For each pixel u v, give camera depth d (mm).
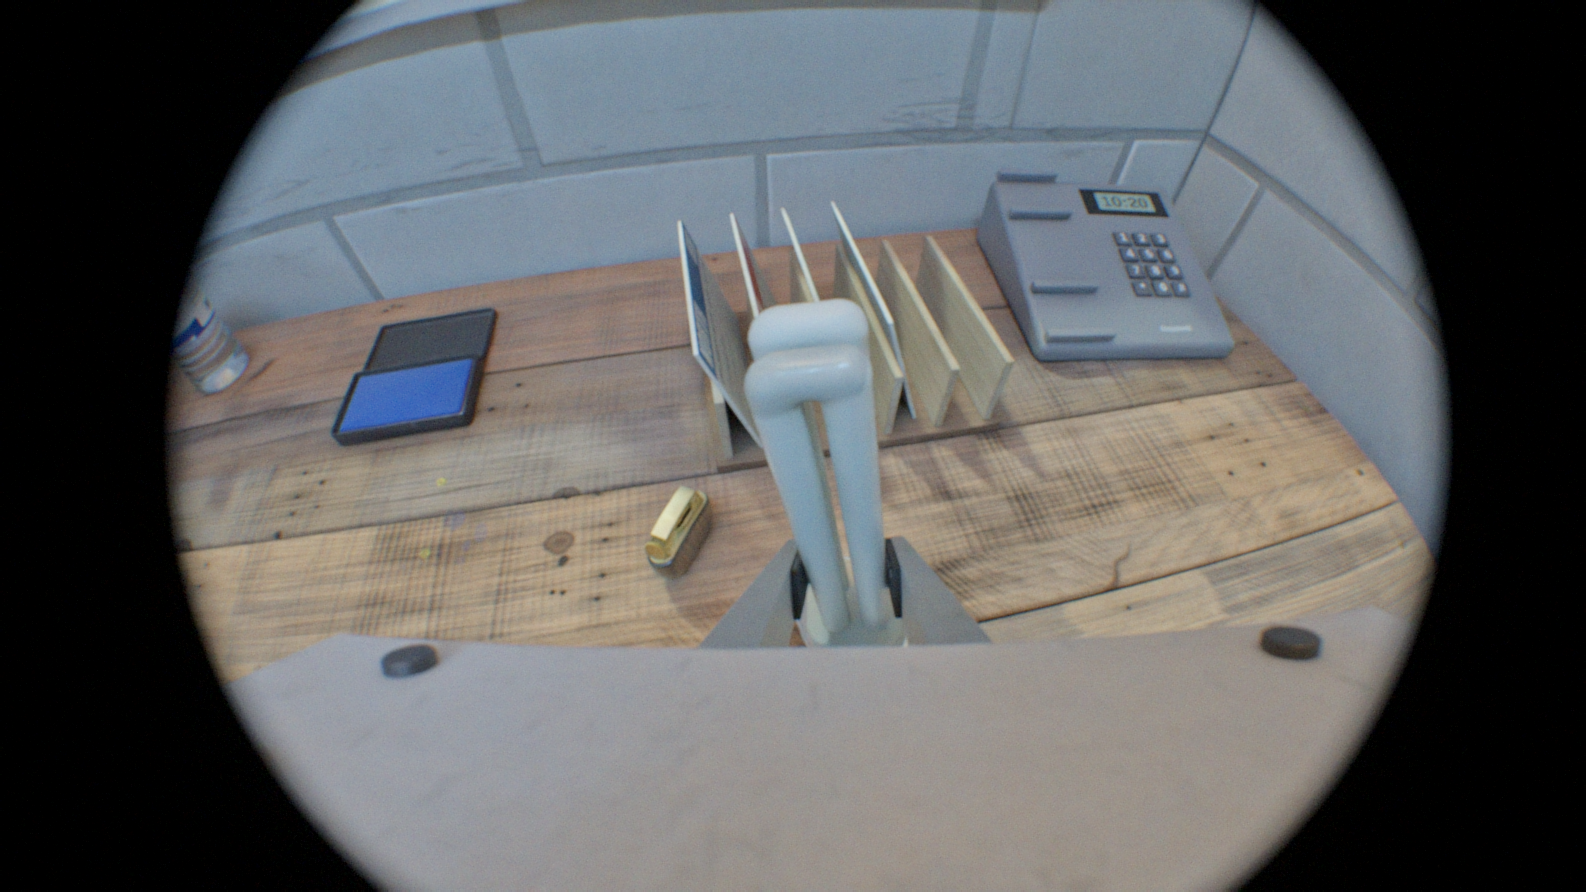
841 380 91
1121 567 343
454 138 424
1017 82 483
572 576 336
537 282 526
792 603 144
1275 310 524
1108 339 445
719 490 377
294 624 306
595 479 382
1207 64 487
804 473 113
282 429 407
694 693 52
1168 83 501
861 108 480
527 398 430
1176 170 590
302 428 408
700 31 403
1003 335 482
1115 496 377
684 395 433
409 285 520
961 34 440
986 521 364
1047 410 427
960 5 420
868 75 457
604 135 453
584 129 445
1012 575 340
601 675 56
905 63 454
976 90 485
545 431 408
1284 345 521
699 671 56
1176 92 510
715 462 381
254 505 360
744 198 529
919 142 518
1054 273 475
